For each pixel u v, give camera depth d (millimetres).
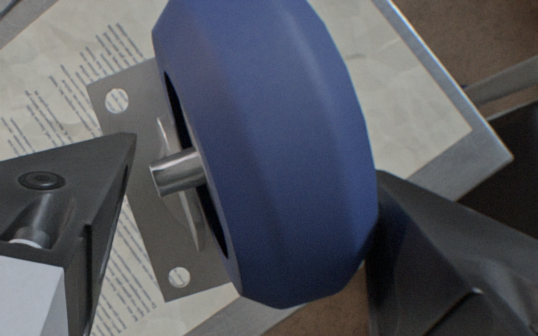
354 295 1045
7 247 61
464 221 80
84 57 325
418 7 1007
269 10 82
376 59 295
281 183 80
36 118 332
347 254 87
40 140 332
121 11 320
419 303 72
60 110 329
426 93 291
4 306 51
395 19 293
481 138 287
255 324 312
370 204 85
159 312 322
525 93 976
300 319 1065
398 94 294
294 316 1067
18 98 334
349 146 79
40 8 330
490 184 663
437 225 78
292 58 78
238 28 82
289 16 80
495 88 631
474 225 79
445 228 77
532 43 971
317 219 82
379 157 296
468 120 288
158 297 321
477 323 59
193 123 87
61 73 328
